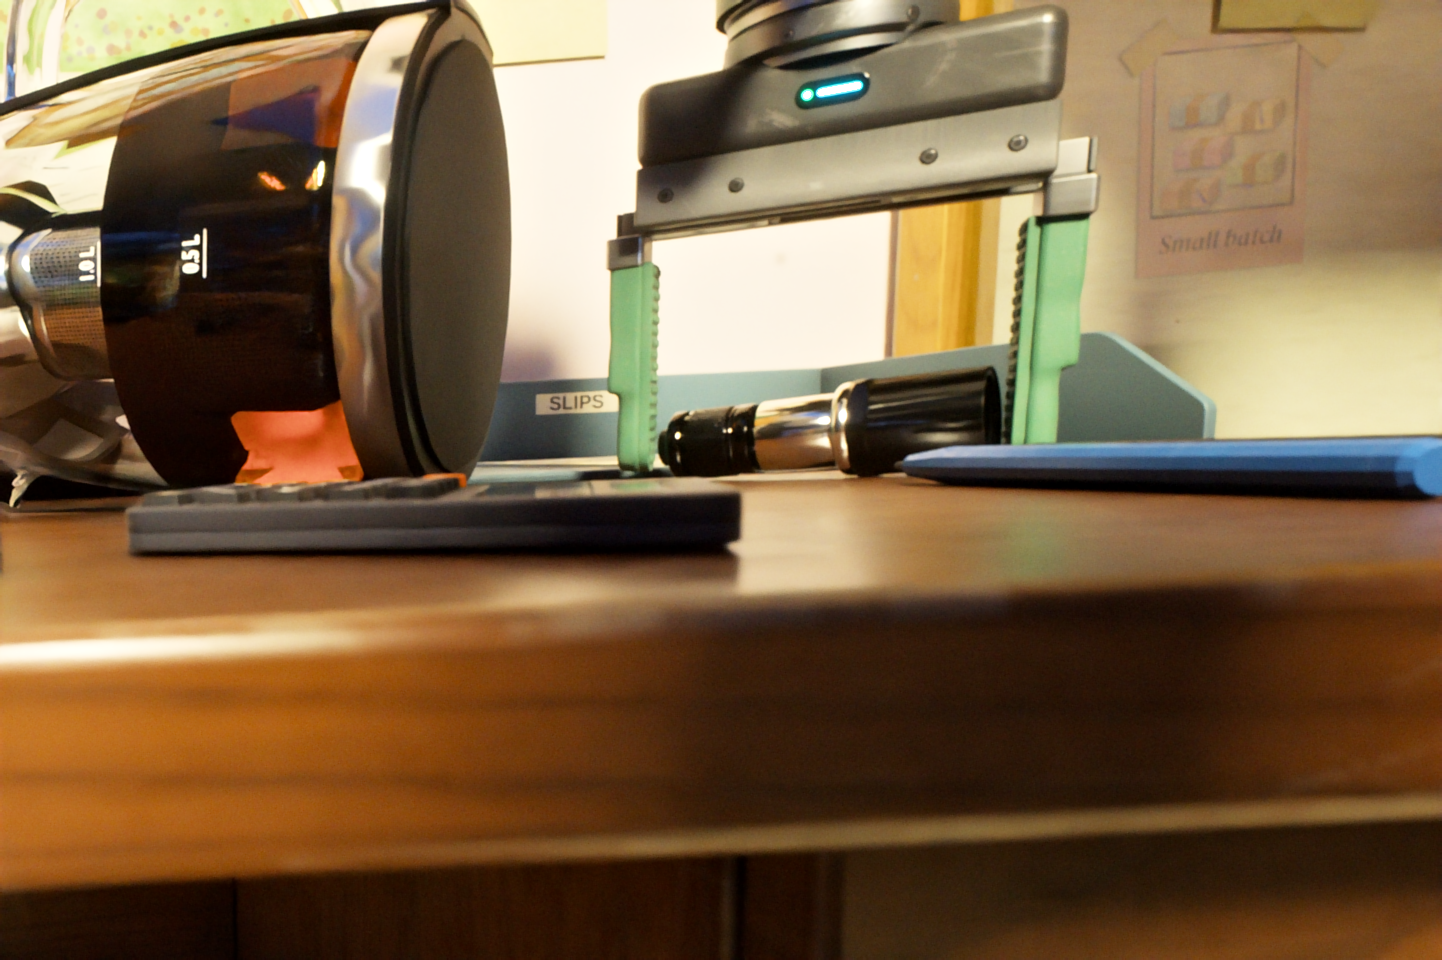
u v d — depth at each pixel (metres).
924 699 0.112
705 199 0.367
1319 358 0.695
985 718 0.112
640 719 0.112
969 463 0.283
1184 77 0.671
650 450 0.401
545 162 0.686
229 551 0.194
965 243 0.648
